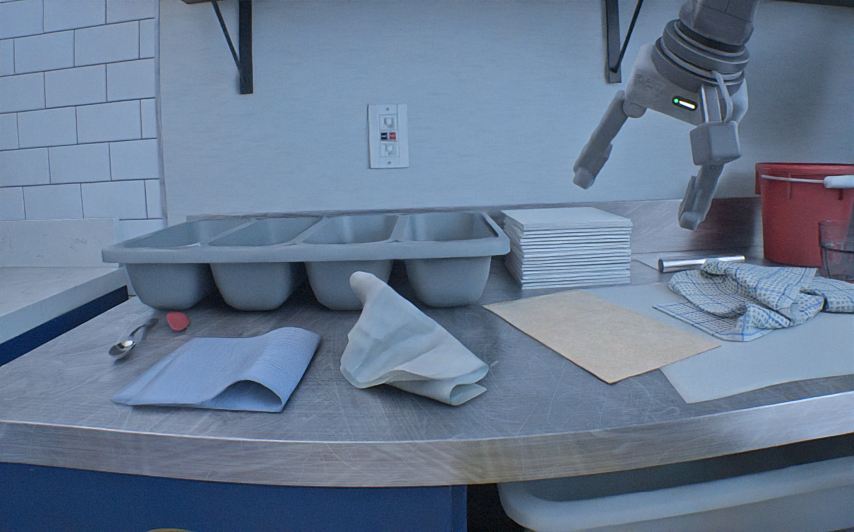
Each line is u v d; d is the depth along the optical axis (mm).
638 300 616
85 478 336
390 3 857
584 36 870
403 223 730
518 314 579
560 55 873
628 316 547
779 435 336
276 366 401
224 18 853
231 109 872
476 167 893
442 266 587
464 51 869
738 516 480
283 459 329
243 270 583
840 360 387
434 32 865
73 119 866
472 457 331
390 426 349
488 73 875
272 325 570
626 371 414
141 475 336
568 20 866
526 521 449
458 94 878
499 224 883
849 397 334
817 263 706
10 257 870
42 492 337
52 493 337
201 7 849
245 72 856
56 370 419
